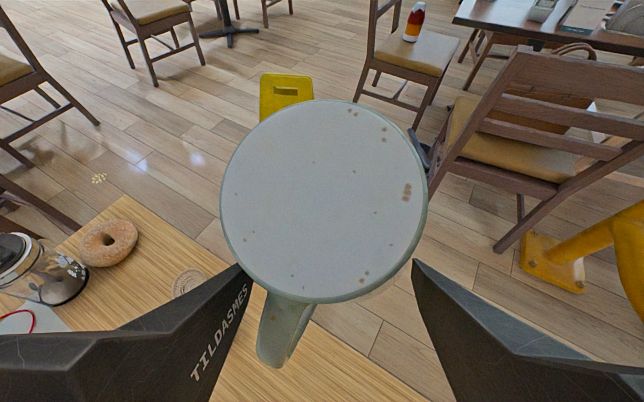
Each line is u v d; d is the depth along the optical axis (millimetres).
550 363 52
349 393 335
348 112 88
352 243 77
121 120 1817
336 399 332
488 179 1030
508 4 1121
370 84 2089
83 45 2463
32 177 1510
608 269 1203
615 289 1151
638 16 904
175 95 1994
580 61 631
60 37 2551
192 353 78
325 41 2532
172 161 1588
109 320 385
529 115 774
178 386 73
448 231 1313
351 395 334
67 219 1214
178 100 1956
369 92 1683
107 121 1810
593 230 1009
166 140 1697
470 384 77
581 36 937
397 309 1095
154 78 2010
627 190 1471
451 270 1194
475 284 1157
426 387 940
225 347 97
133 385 59
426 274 101
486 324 71
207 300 85
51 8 2961
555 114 743
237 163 91
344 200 80
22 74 1375
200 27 2715
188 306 81
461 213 1376
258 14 2919
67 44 2469
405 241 74
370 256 75
